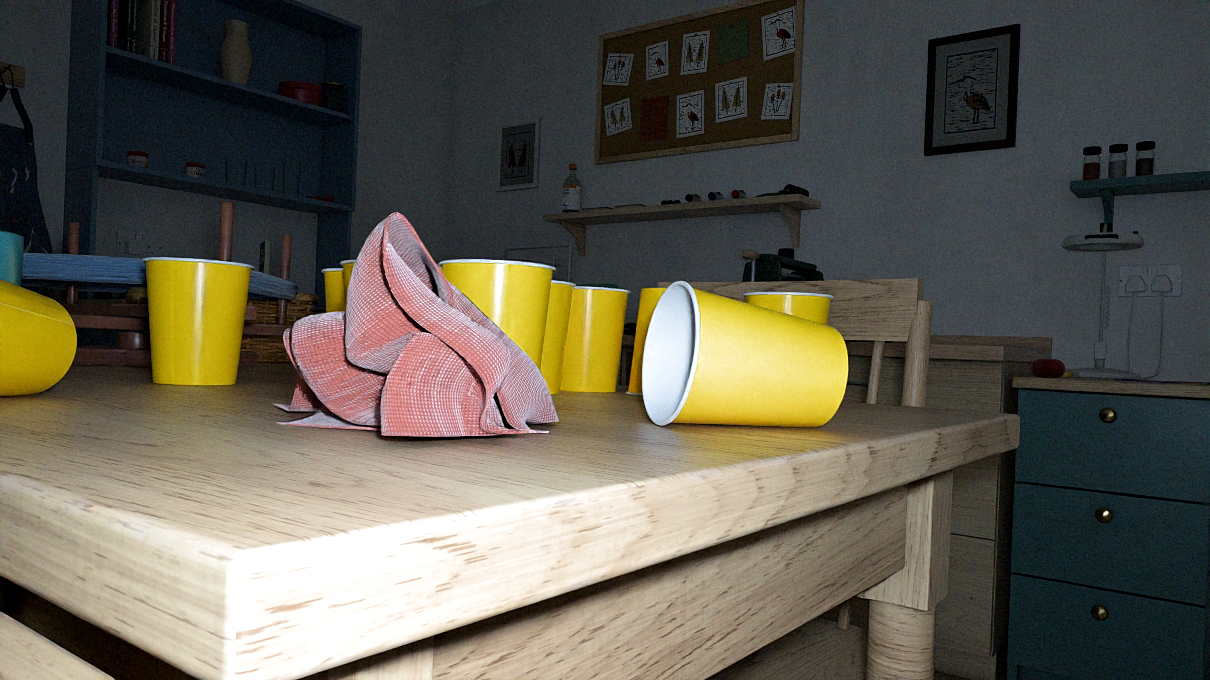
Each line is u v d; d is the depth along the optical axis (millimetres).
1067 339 2433
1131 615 1864
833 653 937
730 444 377
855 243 2814
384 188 3713
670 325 490
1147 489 1852
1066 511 1944
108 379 661
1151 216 2317
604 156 3436
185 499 205
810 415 458
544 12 3664
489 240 3833
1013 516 2011
